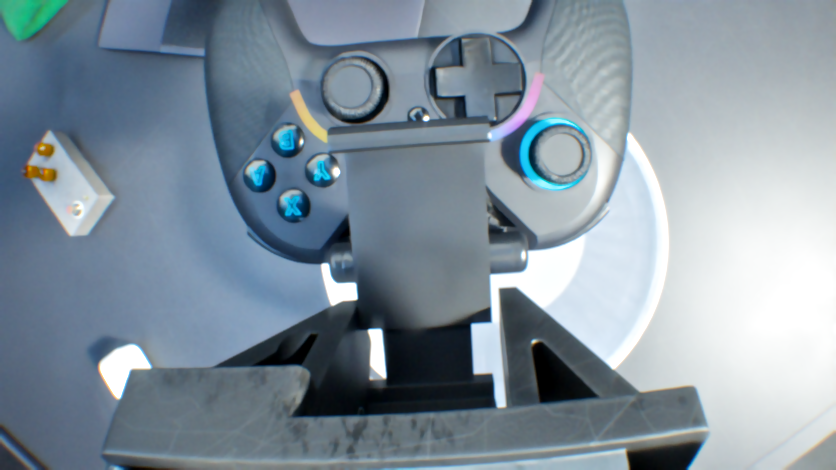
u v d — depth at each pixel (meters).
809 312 0.469
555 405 0.072
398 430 0.072
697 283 0.487
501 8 0.503
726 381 0.485
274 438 0.073
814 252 0.466
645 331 0.496
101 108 0.572
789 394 0.475
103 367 0.533
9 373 0.614
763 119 0.469
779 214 0.471
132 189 0.569
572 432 0.068
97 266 0.581
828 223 0.462
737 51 0.470
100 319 0.583
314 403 0.084
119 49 0.548
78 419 0.597
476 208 0.118
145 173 0.565
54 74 0.582
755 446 0.482
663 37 0.481
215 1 0.527
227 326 0.558
